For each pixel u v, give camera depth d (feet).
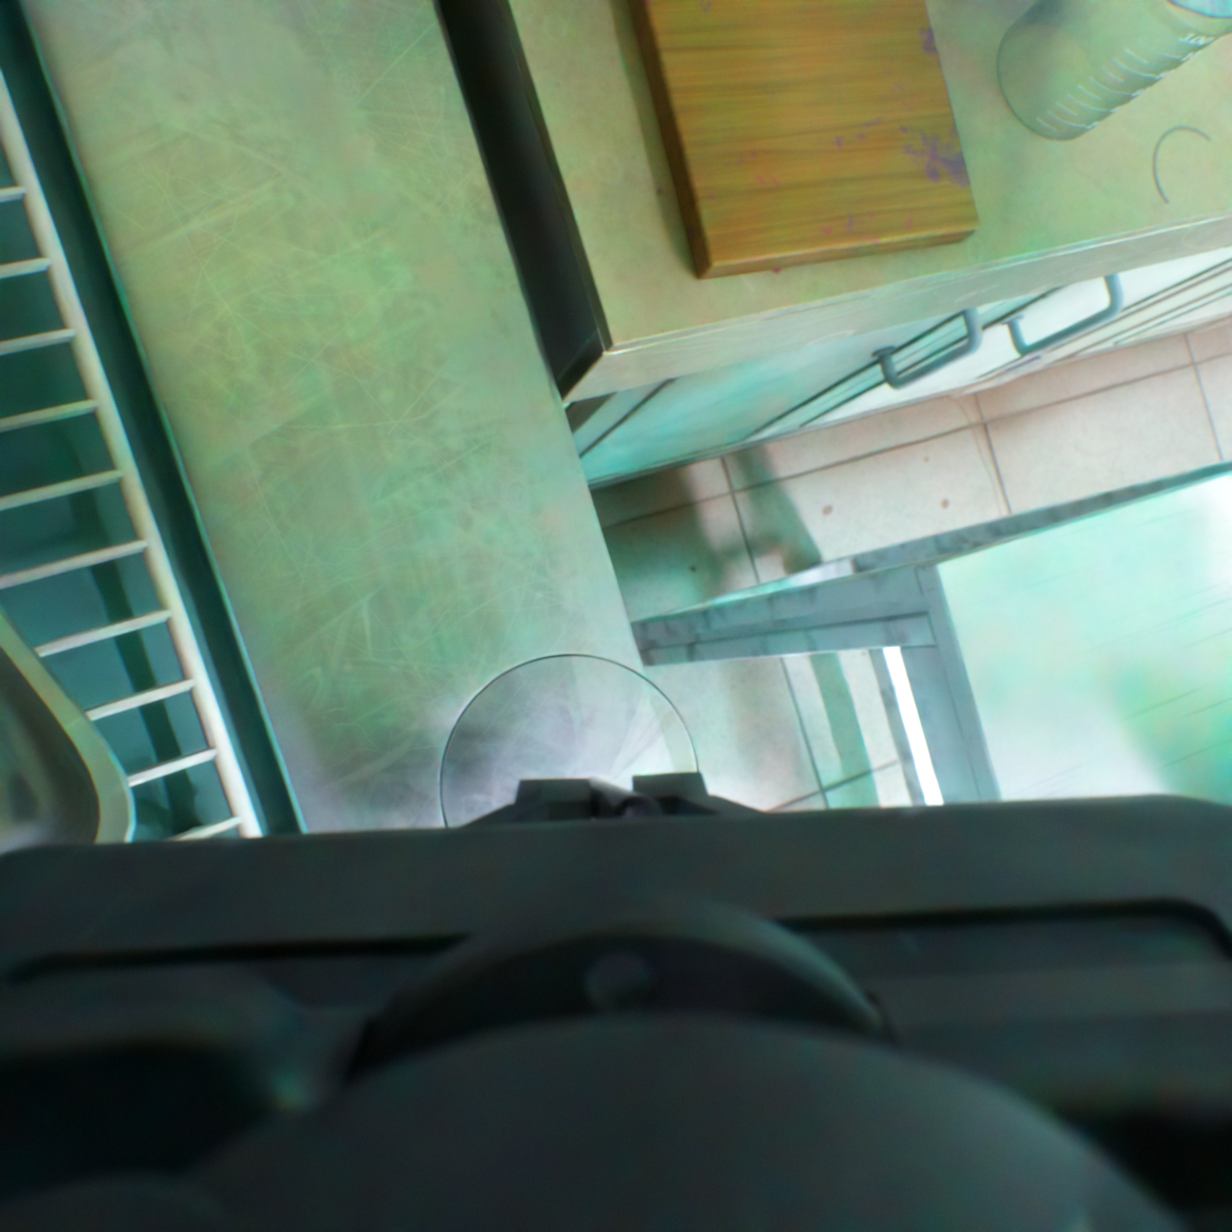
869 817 0.512
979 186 1.270
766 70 1.135
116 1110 0.297
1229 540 1.779
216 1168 0.190
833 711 4.392
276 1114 0.301
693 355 1.283
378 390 1.093
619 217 1.120
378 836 0.511
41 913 0.441
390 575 1.085
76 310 0.908
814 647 2.027
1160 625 1.721
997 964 0.388
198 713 0.921
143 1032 0.296
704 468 4.278
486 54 1.206
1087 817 0.502
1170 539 1.739
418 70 1.128
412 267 1.113
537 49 1.103
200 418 1.037
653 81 1.121
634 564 4.157
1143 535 1.722
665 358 1.251
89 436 0.999
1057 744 1.642
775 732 4.302
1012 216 1.282
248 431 1.050
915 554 3.591
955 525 4.640
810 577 3.889
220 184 1.057
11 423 0.886
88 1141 0.298
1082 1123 0.308
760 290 1.167
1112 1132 0.308
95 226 0.964
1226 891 0.422
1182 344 5.117
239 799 0.923
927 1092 0.187
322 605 1.062
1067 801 0.526
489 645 1.113
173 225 1.040
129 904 0.448
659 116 1.128
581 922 0.323
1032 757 1.626
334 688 1.060
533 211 1.215
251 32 1.076
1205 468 2.424
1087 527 1.687
